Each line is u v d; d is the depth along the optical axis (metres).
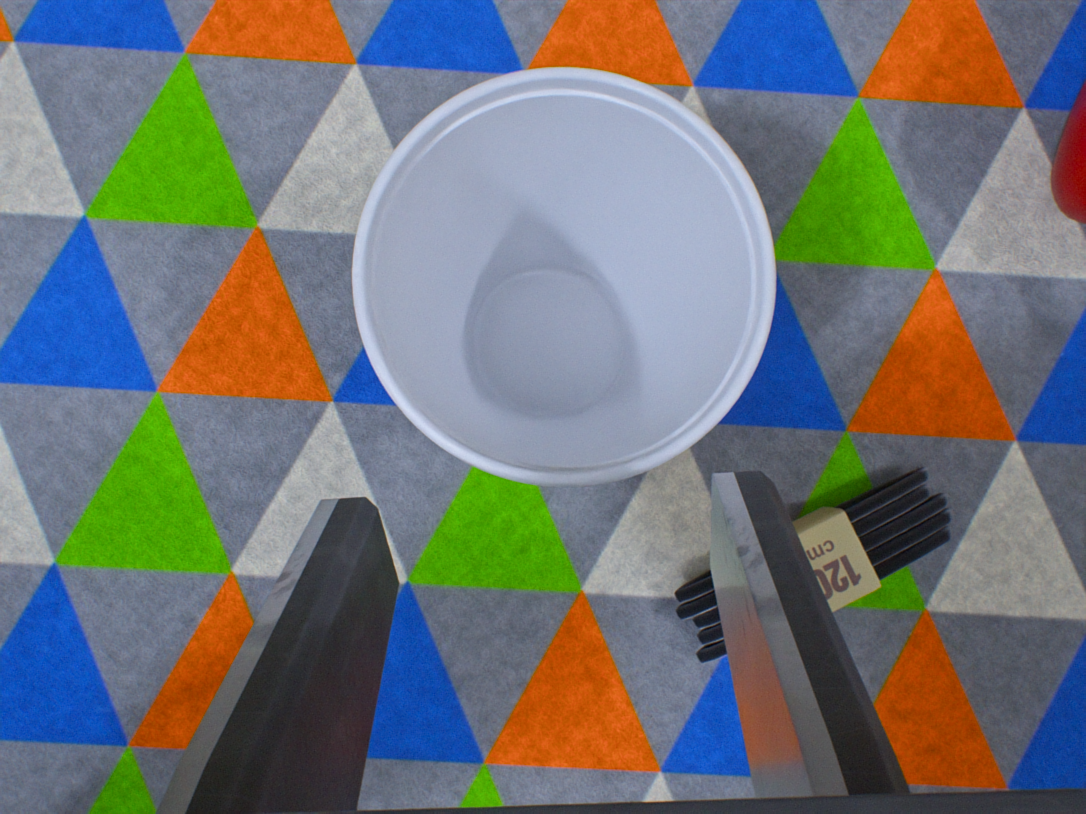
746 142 0.232
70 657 0.220
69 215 0.226
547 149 0.163
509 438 0.166
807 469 0.228
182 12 0.230
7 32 0.229
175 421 0.224
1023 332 0.231
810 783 0.068
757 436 0.228
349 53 0.231
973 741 0.225
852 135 0.233
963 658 0.226
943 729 0.225
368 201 0.139
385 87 0.230
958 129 0.234
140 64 0.229
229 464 0.224
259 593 0.222
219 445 0.224
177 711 0.220
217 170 0.228
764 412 0.228
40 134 0.227
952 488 0.228
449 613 0.223
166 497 0.223
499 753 0.222
